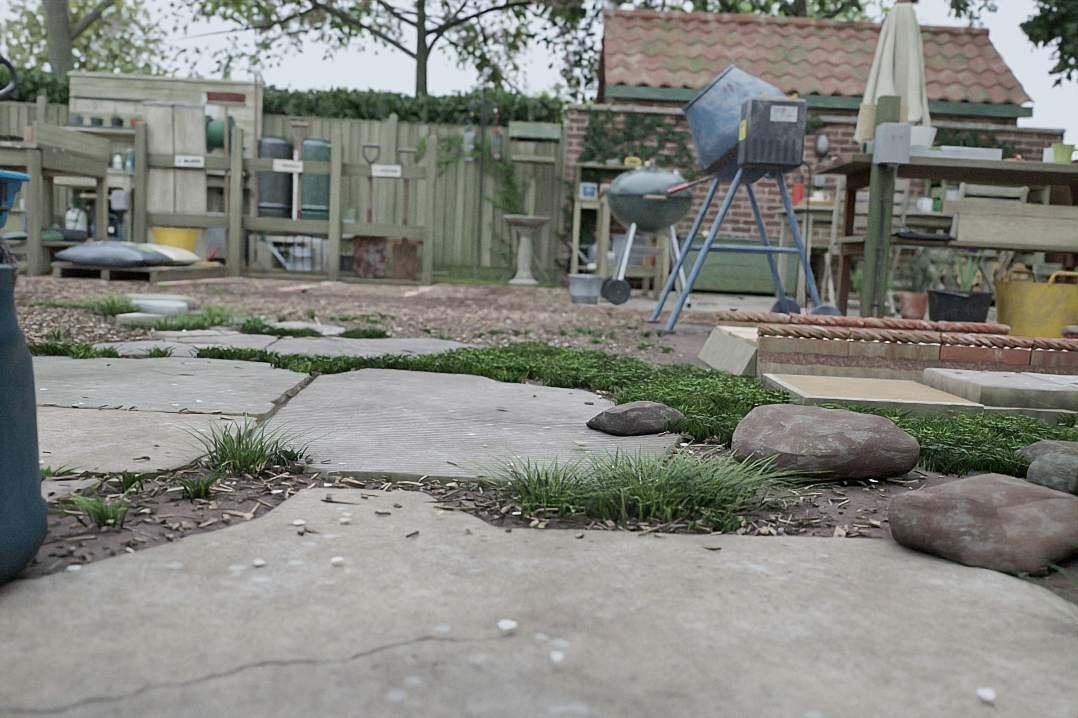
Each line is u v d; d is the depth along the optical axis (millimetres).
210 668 653
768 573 916
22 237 6034
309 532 972
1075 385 2056
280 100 9669
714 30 10526
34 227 5901
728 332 2745
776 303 4546
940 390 2145
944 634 784
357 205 9489
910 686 682
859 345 2381
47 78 9706
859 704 649
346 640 710
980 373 2214
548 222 9497
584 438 1549
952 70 10062
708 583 878
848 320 2963
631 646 726
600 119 9357
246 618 744
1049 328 4162
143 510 1019
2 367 766
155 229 6871
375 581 840
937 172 4240
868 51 10317
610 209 6297
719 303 7131
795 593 864
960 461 1448
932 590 890
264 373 2130
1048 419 1953
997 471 1464
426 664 676
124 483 1114
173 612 748
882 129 3789
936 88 9711
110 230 8990
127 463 1234
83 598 767
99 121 9090
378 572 864
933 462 1444
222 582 819
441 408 1769
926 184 9370
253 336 2925
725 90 3984
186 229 7328
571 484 1157
